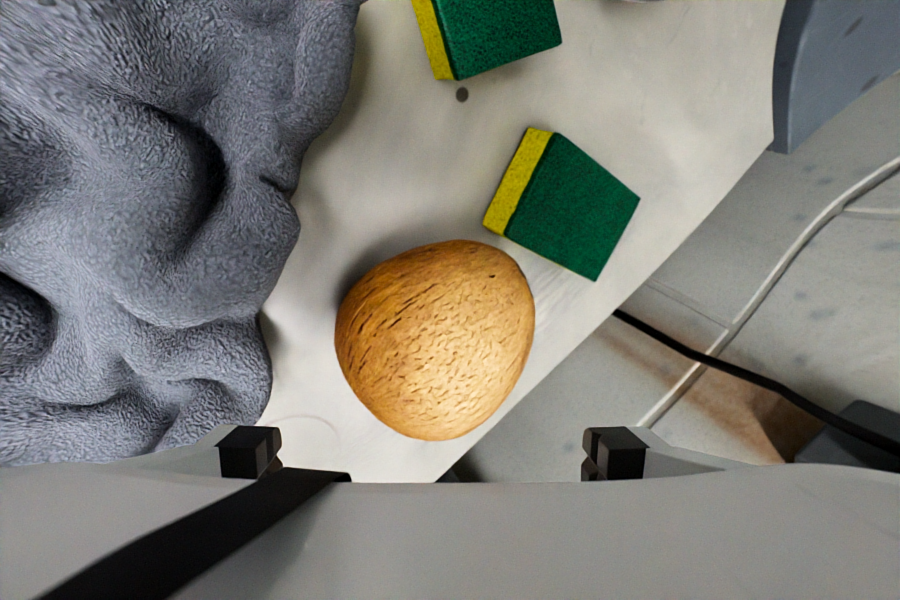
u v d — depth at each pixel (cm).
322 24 17.8
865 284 43.1
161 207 17.6
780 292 47.5
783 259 49.6
